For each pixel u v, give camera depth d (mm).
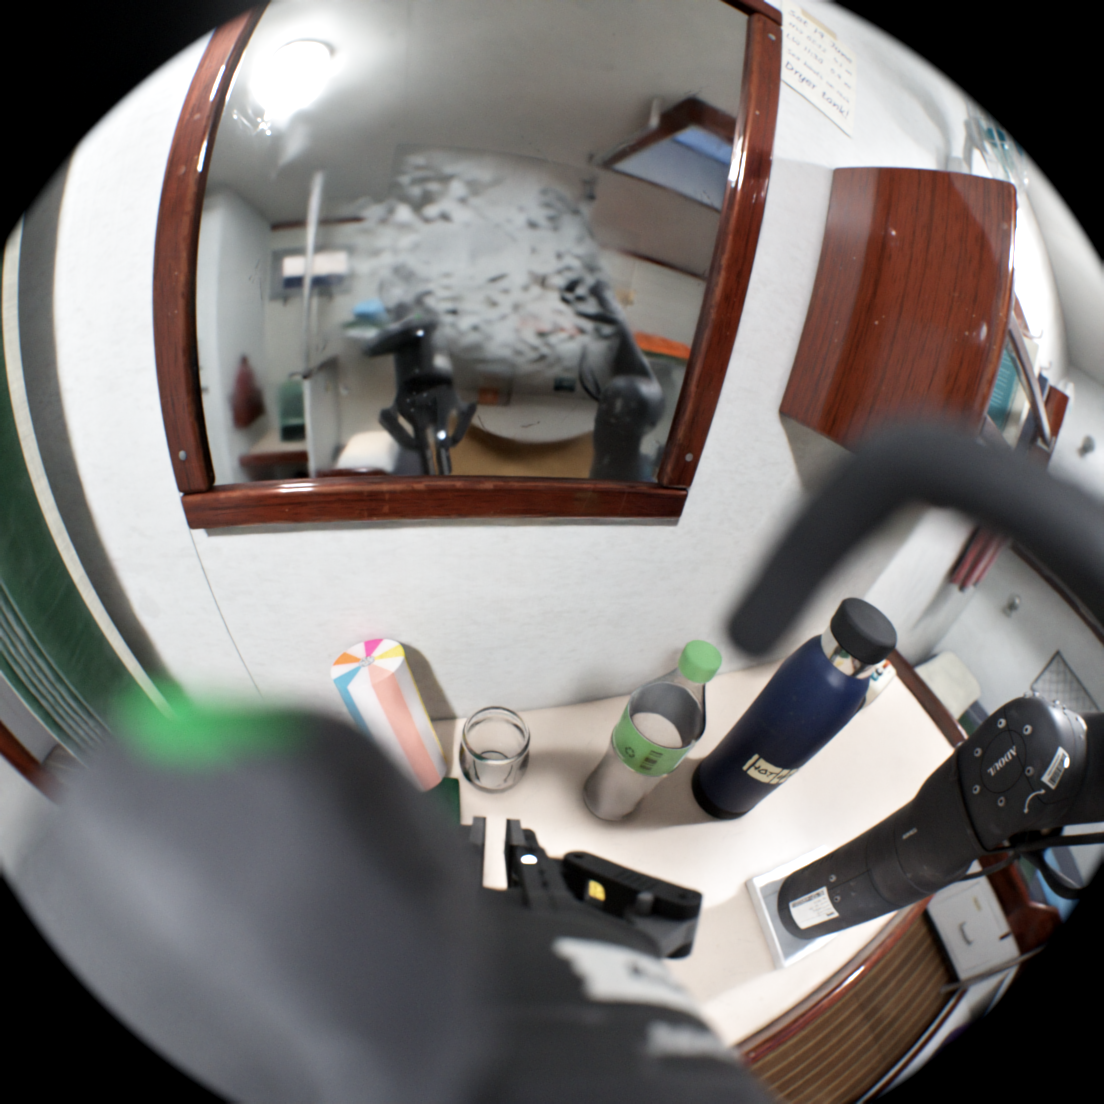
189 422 178
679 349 254
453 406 241
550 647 419
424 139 133
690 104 136
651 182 175
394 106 112
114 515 197
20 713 490
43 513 128
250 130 89
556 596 377
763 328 264
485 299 205
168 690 310
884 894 165
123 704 213
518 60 105
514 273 199
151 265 118
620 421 278
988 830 103
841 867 222
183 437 182
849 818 368
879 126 129
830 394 256
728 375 285
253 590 281
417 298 194
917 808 178
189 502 206
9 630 106
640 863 333
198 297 143
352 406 221
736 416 310
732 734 365
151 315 138
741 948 247
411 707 324
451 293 198
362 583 310
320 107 97
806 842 347
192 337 155
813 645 289
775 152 166
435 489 262
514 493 281
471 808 365
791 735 288
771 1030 150
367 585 312
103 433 162
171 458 185
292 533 265
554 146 151
